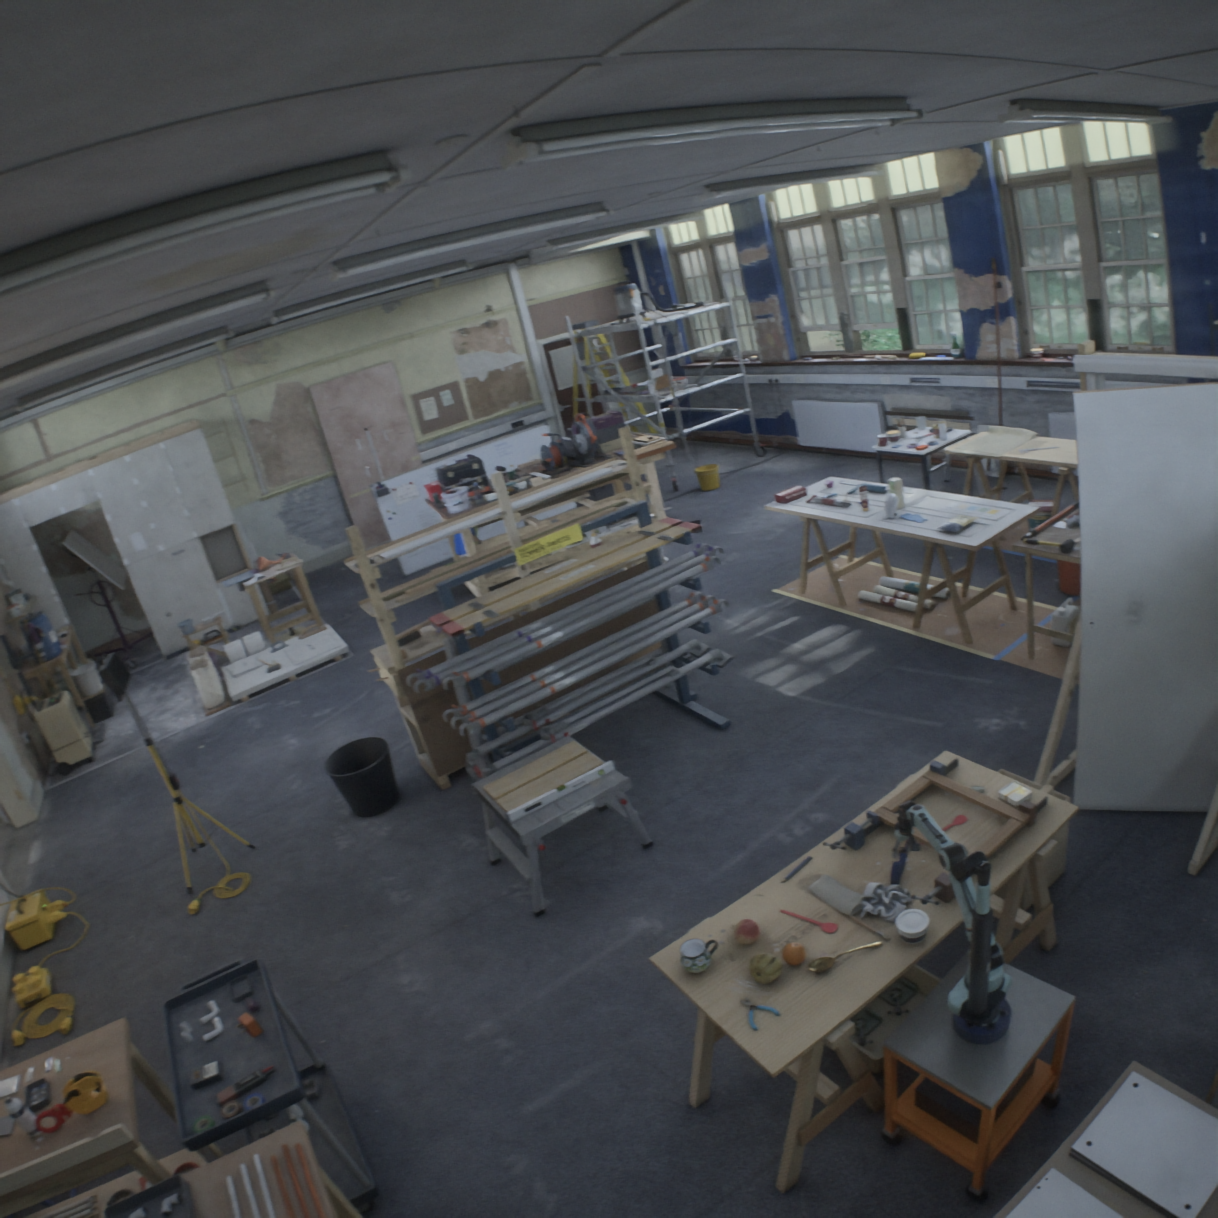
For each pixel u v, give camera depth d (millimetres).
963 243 7276
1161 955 2592
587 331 10794
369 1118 2880
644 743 5069
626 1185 2416
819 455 10220
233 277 3533
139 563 8712
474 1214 2410
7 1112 2050
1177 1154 1484
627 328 9975
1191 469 2660
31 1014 3722
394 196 2761
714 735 4954
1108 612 3046
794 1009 2143
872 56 2035
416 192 2761
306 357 10410
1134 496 2813
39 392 5523
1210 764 3057
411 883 4291
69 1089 1992
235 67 1088
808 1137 2207
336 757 5137
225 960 3956
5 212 1322
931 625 5493
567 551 8287
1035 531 4505
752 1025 2121
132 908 4549
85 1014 3689
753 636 6047
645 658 4986
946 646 5183
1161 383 6072
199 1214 1681
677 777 4645
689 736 5015
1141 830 3208
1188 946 2576
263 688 7456
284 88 1265
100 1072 2196
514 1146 2655
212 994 2688
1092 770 3354
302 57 1144
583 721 4569
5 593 7724
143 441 8476
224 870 4765
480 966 3595
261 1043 2426
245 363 10034
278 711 6880
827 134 3683
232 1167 1817
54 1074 2201
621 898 3821
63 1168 1828
